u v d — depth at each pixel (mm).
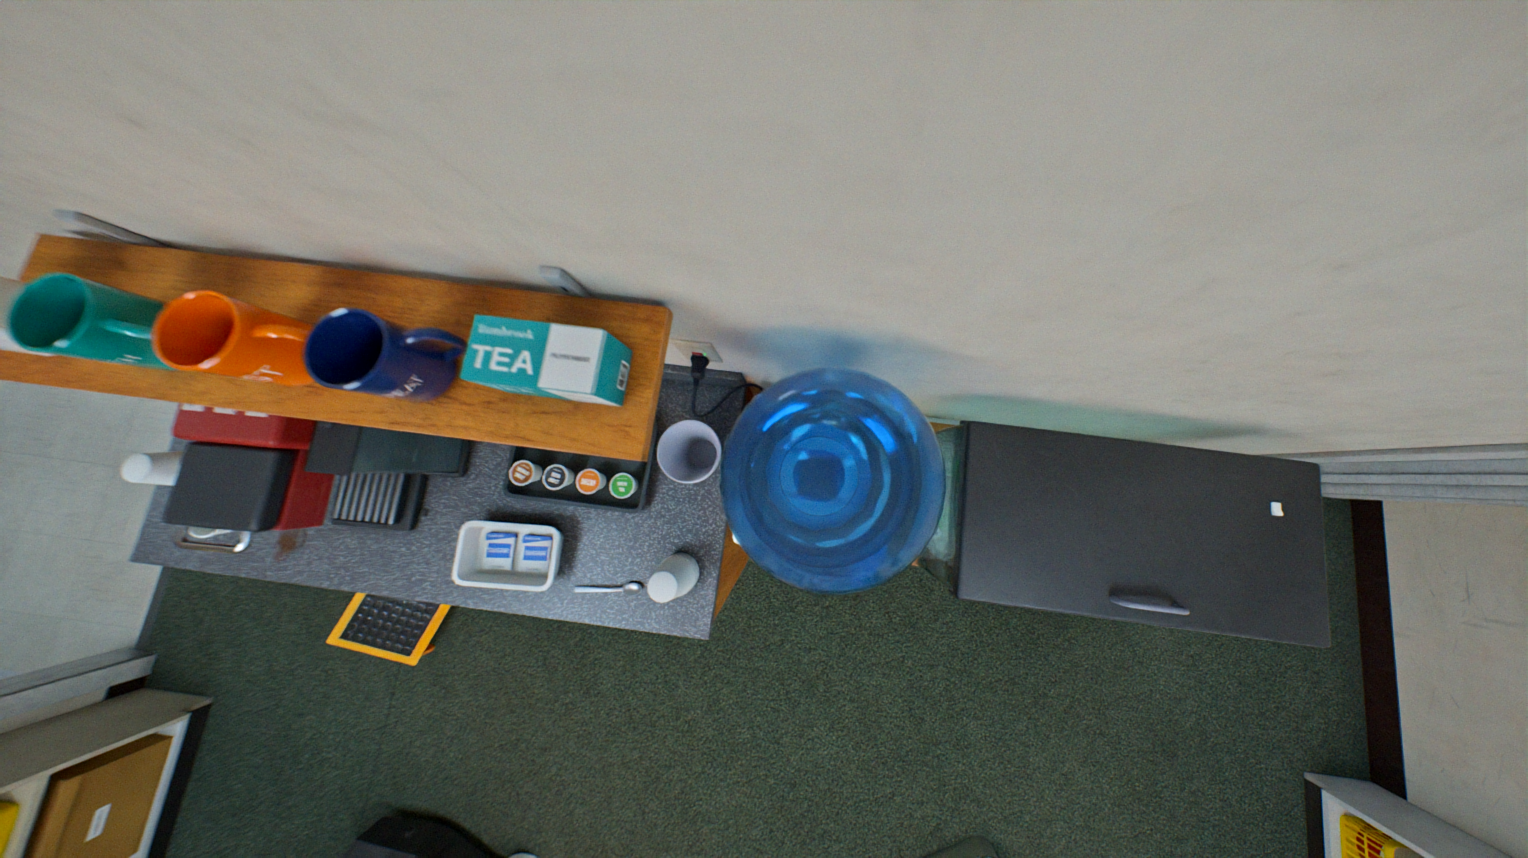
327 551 932
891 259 380
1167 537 741
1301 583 729
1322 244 291
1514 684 1362
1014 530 744
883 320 523
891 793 1654
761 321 581
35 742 1398
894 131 243
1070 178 261
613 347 469
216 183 396
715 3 187
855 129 245
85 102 306
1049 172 258
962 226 321
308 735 1693
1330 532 1796
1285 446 964
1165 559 735
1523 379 463
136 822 1517
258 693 1717
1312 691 1703
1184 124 216
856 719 1694
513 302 532
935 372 723
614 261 454
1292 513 746
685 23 197
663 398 980
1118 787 1654
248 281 538
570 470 945
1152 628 1742
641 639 1743
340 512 917
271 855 1630
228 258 543
